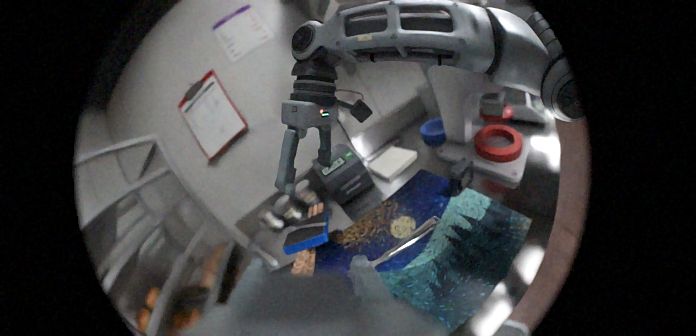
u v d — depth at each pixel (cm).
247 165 54.5
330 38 12.1
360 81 56.6
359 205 41.0
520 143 13.7
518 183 13.1
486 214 15.8
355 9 9.0
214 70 38.8
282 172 19.9
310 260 30.6
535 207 7.4
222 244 58.5
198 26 26.3
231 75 42.2
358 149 62.6
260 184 58.1
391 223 29.3
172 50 25.1
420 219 25.5
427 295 13.2
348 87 56.2
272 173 58.3
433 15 6.0
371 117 62.6
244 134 50.9
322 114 19.5
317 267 29.5
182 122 40.1
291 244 30.9
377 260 22.2
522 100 14.5
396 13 7.3
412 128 60.4
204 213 50.5
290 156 19.2
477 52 5.1
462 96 22.8
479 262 11.4
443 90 26.9
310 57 14.8
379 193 40.3
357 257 13.1
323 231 30.2
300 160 59.9
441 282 13.5
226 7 27.4
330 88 17.6
